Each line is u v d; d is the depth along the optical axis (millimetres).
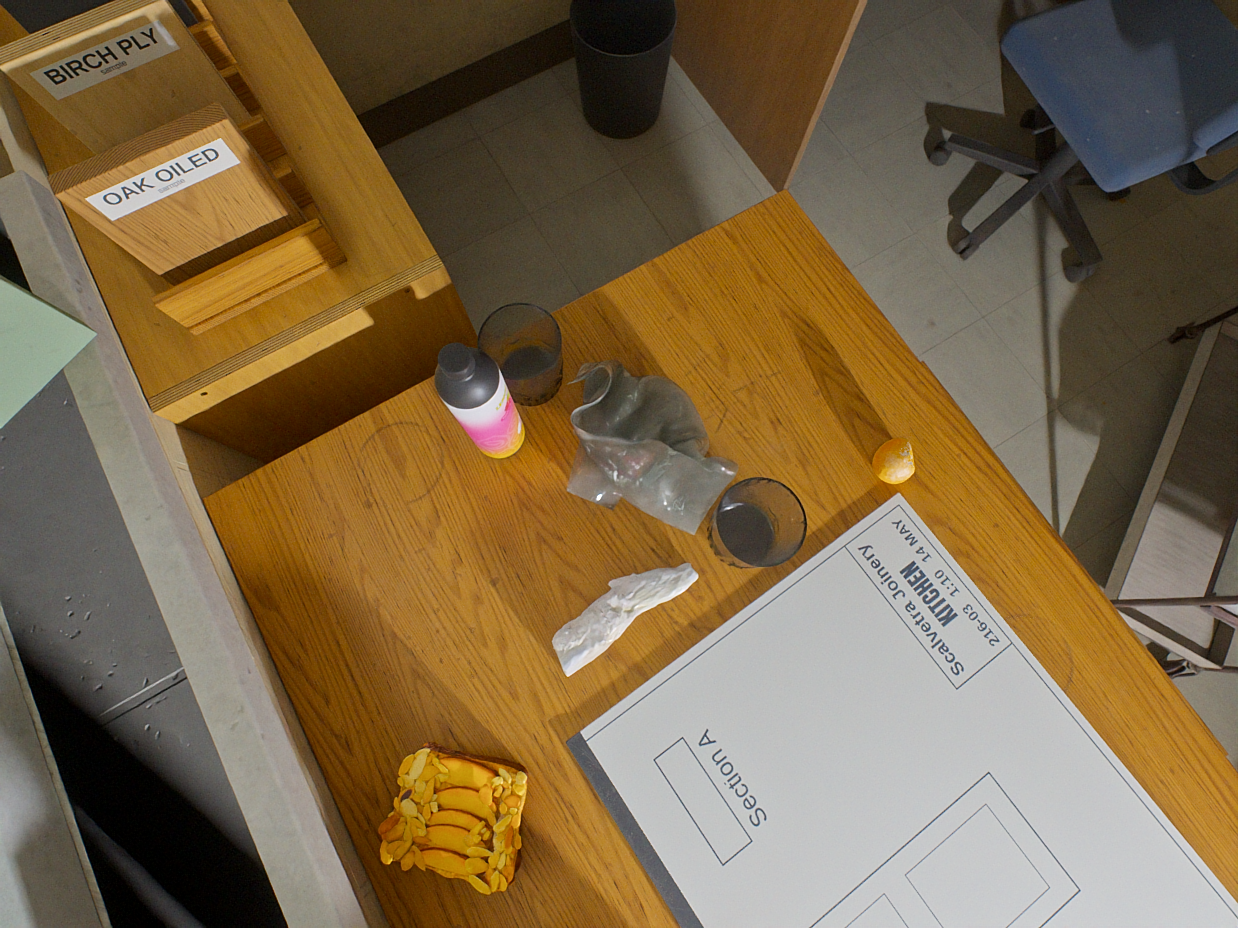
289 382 733
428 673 609
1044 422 1611
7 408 537
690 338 703
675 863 565
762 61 1547
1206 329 1564
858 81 1883
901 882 563
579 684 608
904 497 659
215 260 649
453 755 573
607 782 581
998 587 636
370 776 585
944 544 647
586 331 704
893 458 639
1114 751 598
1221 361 1536
